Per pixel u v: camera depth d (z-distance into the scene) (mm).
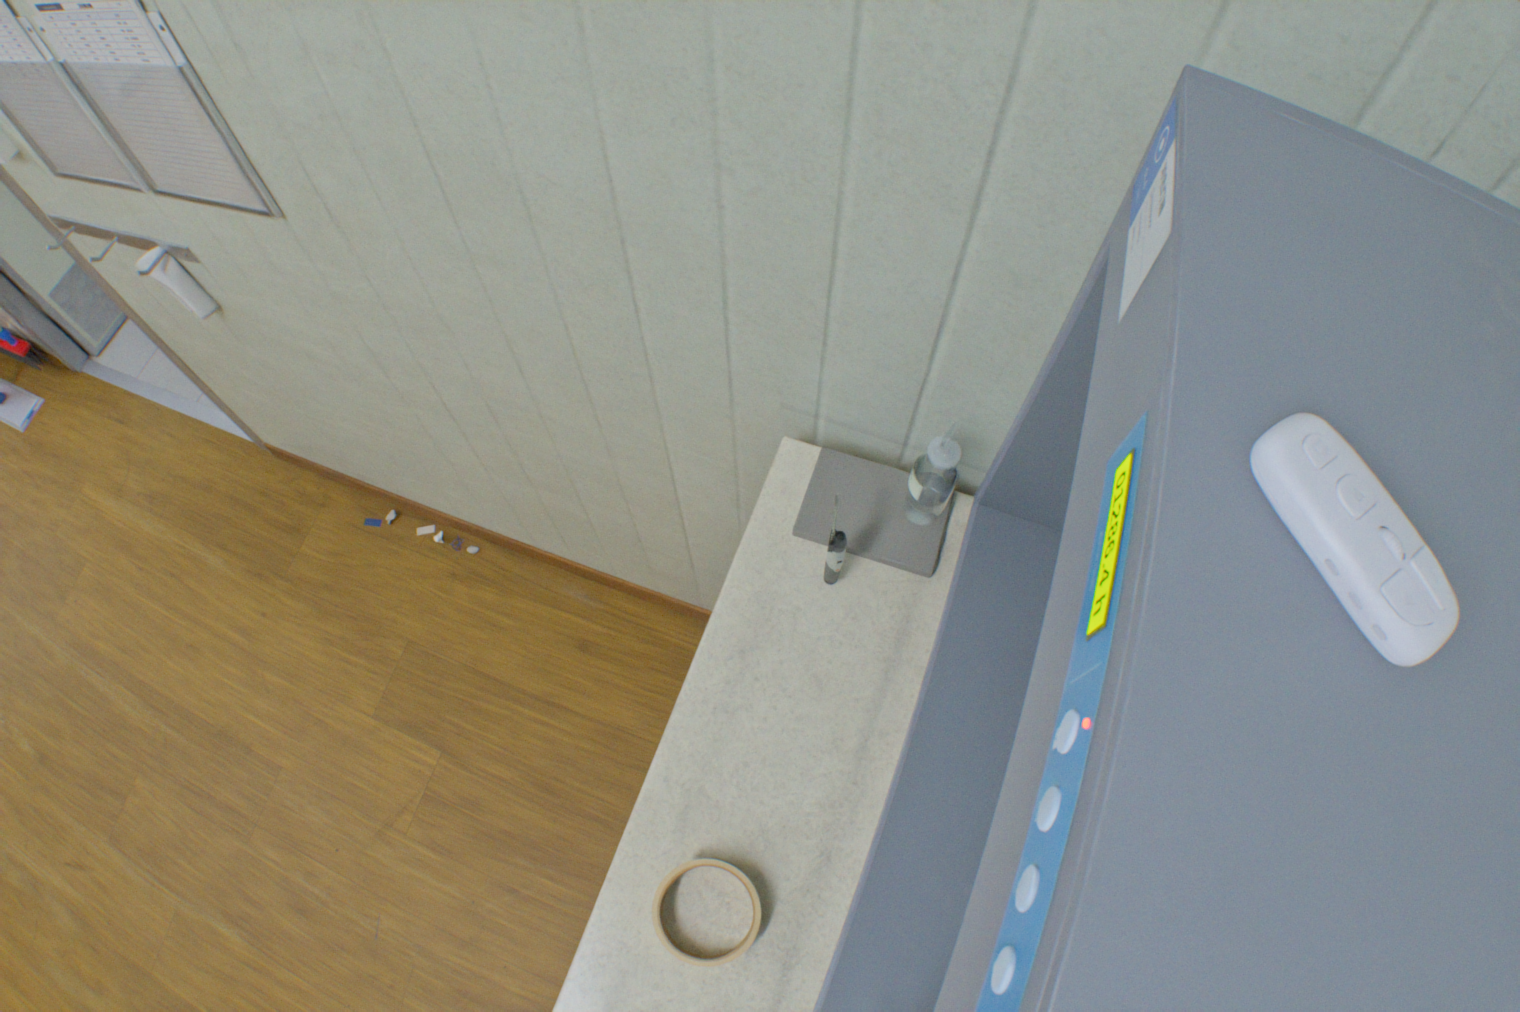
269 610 1674
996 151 463
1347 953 172
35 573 1707
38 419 1917
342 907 1408
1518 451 239
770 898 632
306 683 1604
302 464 1793
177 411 1912
